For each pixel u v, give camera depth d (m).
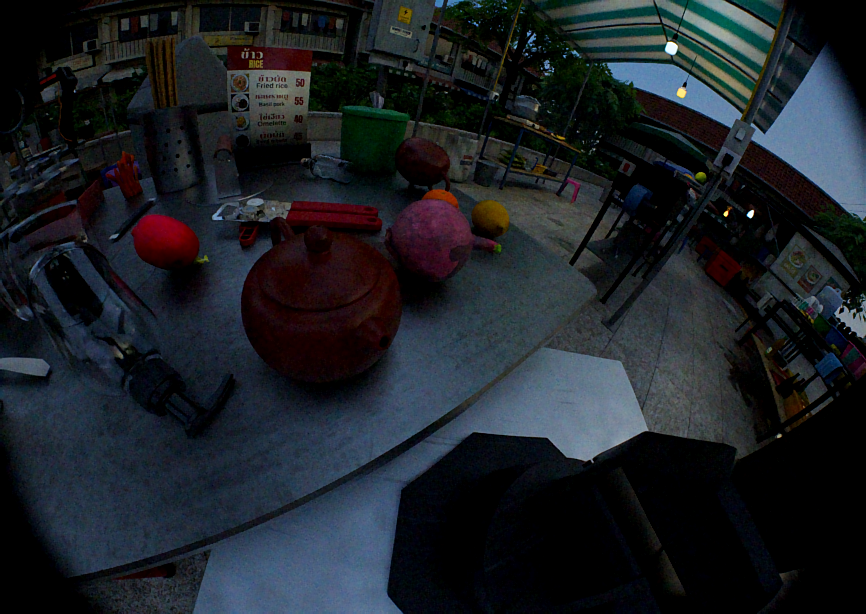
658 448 0.067
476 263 0.271
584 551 0.074
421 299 0.208
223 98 0.522
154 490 0.059
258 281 0.102
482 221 0.300
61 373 0.061
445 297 0.217
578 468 0.135
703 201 0.654
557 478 0.129
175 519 0.056
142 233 0.118
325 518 0.140
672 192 0.837
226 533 0.063
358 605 0.096
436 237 0.177
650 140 4.484
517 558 0.090
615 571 0.057
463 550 0.111
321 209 0.263
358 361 0.115
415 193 0.395
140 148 0.436
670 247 0.786
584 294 0.284
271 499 0.082
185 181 0.260
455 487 0.174
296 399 0.122
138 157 0.481
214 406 0.097
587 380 0.303
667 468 0.055
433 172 0.364
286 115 0.352
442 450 0.205
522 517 0.109
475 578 0.088
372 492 0.165
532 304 0.240
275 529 0.122
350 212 0.277
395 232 0.191
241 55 0.233
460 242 0.184
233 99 0.274
